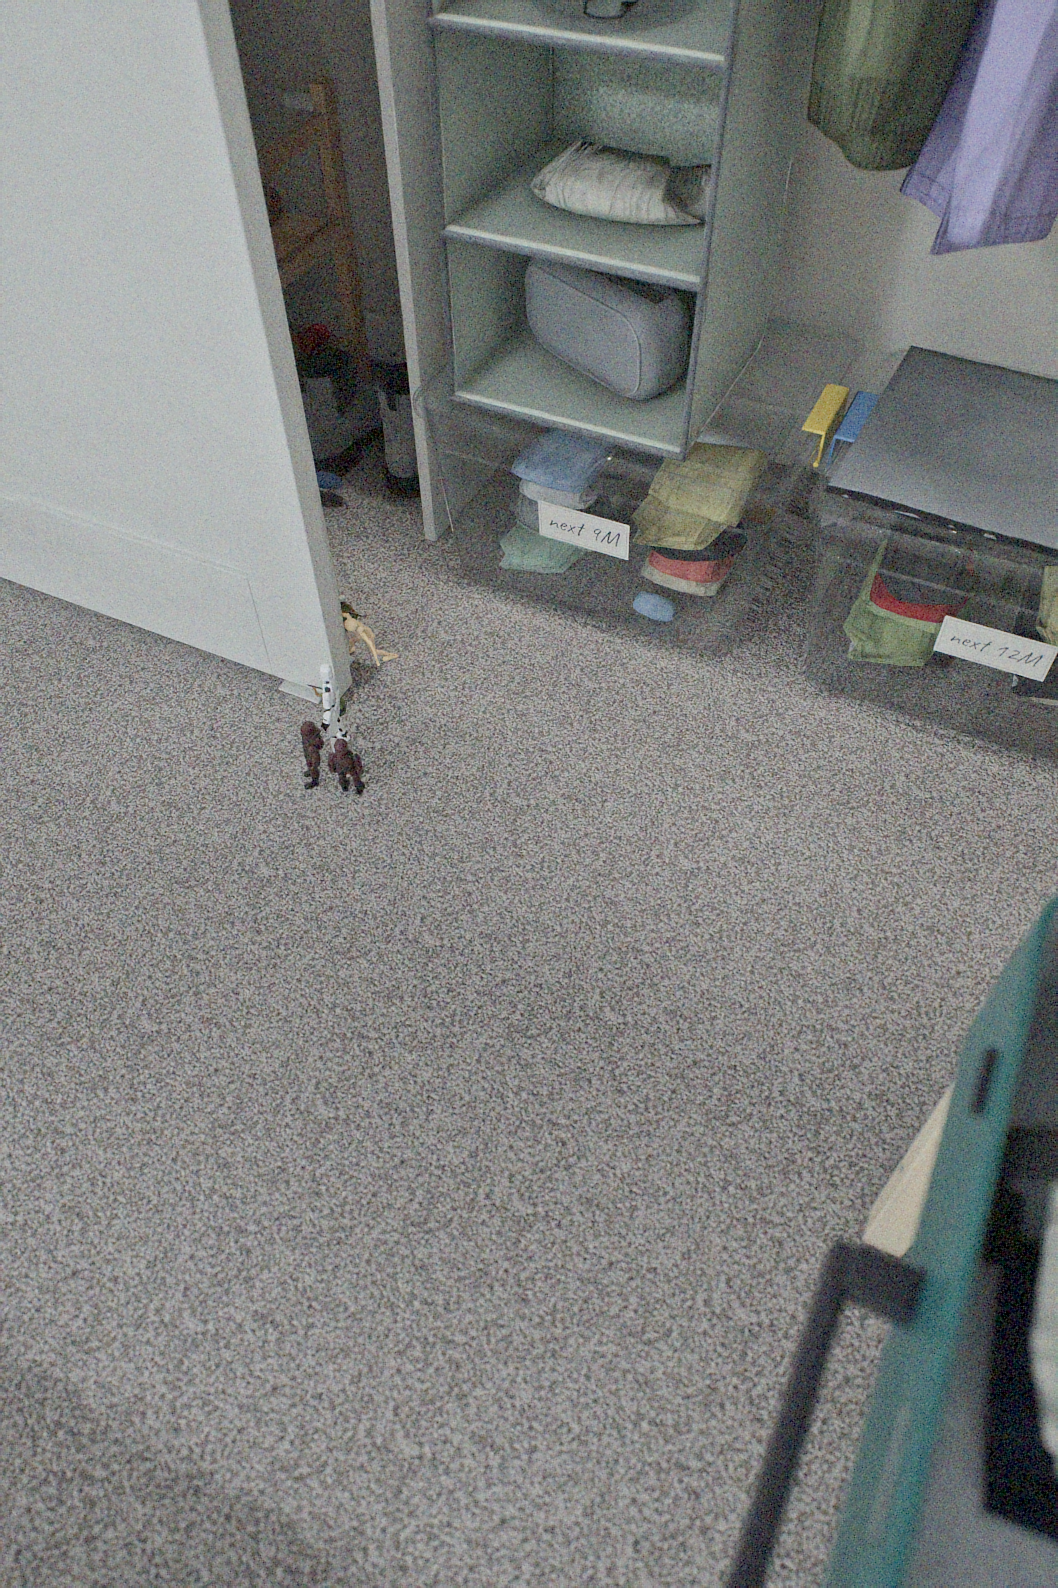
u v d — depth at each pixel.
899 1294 0.469
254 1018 1.137
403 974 1.166
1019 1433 0.469
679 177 1.226
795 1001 1.140
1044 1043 0.591
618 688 1.425
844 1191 1.017
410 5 1.145
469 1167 1.036
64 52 0.920
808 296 1.533
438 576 1.568
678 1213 1.007
